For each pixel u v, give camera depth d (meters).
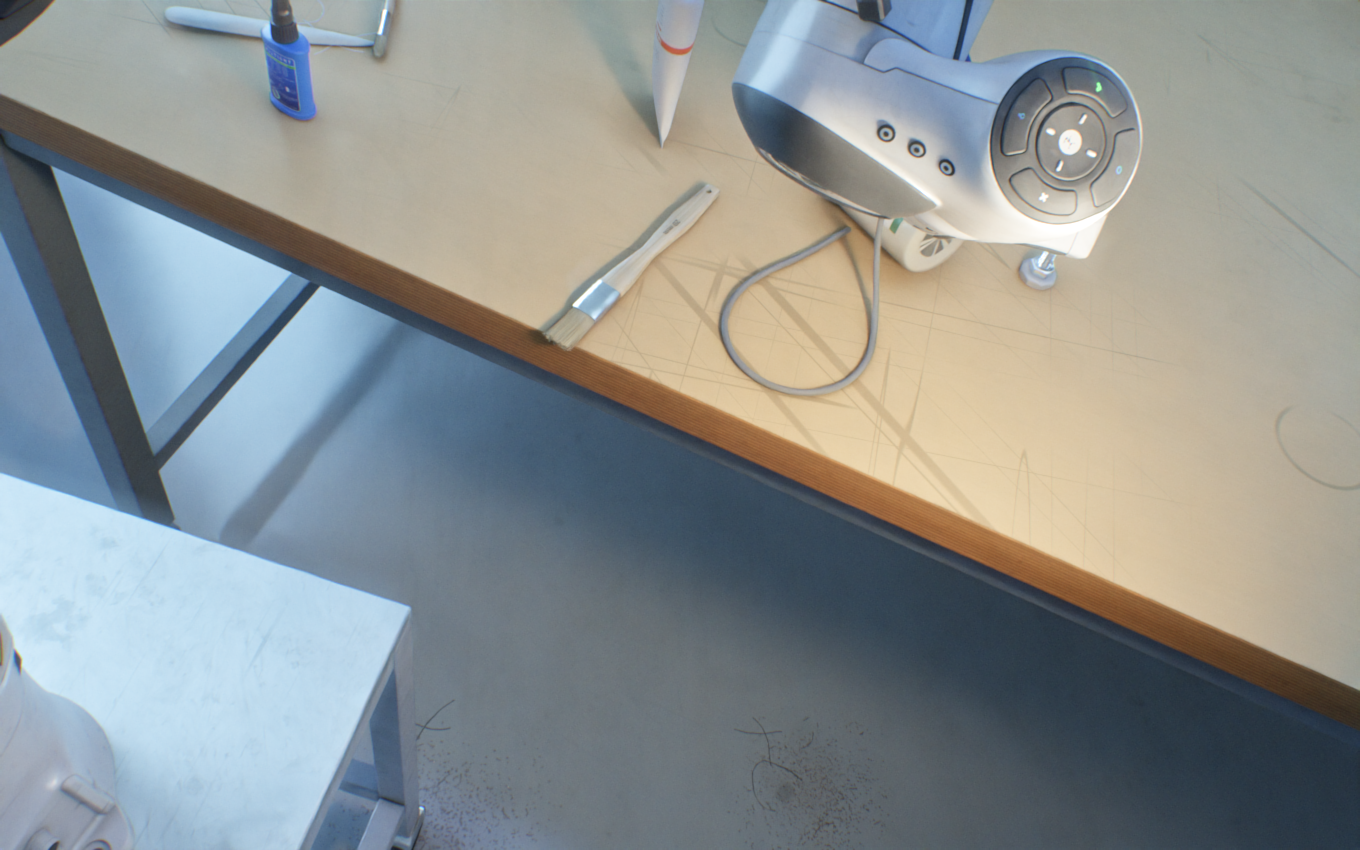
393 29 0.951
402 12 0.965
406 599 1.466
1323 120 1.094
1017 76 0.481
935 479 0.769
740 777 1.400
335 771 0.770
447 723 1.381
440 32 0.958
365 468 1.568
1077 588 0.760
